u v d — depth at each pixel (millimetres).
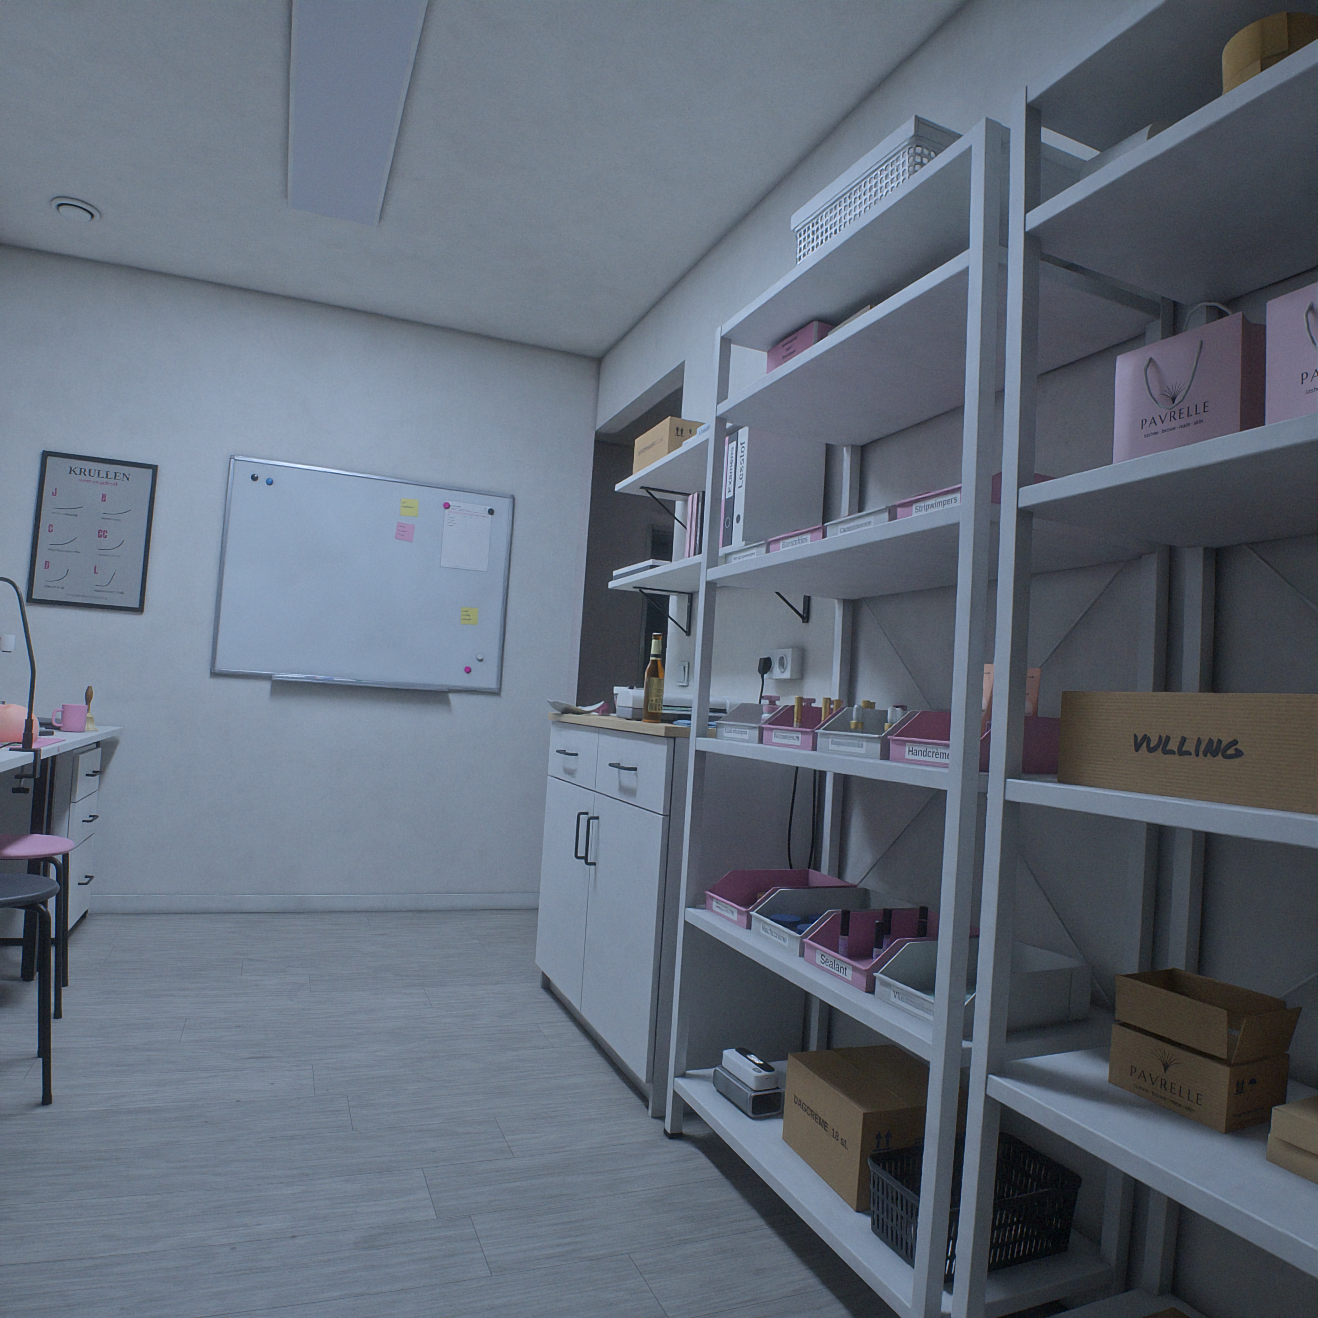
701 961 2154
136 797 3549
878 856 2054
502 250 3306
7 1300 1270
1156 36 1054
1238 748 919
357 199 2934
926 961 1483
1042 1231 1353
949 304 1426
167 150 2735
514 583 4157
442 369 4048
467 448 4085
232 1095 2037
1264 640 1260
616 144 2616
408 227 3169
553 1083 2253
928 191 1437
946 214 1500
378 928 3608
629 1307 1403
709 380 3131
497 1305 1385
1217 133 951
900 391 1829
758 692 2637
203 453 3666
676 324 3457
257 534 3727
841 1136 1538
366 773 3892
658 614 9085
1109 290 1368
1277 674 1238
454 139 2632
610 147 2633
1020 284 1195
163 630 3599
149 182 2925
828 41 2135
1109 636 1514
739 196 2852
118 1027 2367
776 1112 1841
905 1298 1249
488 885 4084
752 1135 1741
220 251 3408
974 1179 1141
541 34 2174
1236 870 1270
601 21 2119
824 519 2379
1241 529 1192
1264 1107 1013
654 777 2187
